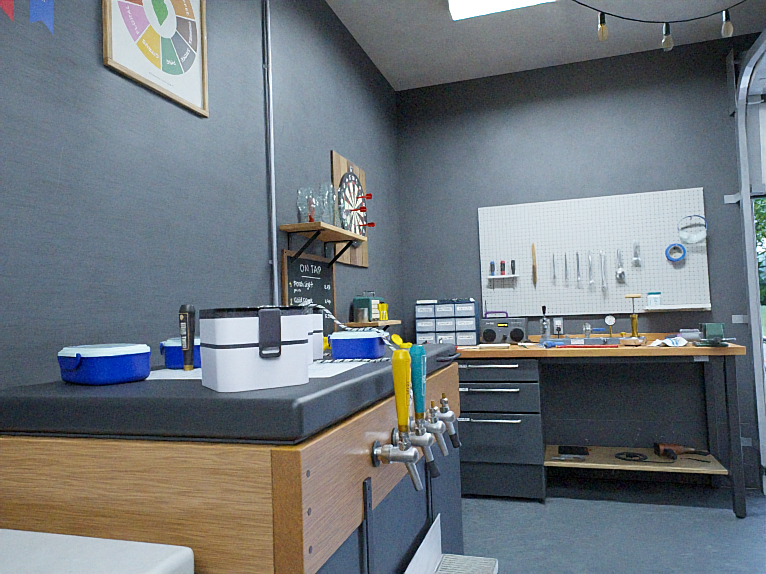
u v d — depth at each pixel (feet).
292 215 8.101
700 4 10.367
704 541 8.862
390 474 3.775
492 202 13.038
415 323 12.854
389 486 3.741
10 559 2.422
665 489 11.348
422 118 13.613
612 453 11.479
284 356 3.046
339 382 3.141
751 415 11.347
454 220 13.292
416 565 4.120
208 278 6.091
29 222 4.070
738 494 9.749
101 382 3.417
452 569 4.669
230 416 2.661
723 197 11.626
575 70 12.587
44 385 3.582
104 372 3.419
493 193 13.039
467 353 11.096
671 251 11.809
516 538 9.209
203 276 6.007
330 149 9.610
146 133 5.281
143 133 5.243
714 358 9.948
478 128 13.195
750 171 11.260
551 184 12.657
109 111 4.856
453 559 4.842
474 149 13.207
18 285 3.963
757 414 10.919
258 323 2.982
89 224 4.586
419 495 4.544
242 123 6.922
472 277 13.119
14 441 3.027
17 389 3.420
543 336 11.847
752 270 11.006
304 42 8.809
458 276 13.218
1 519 3.034
